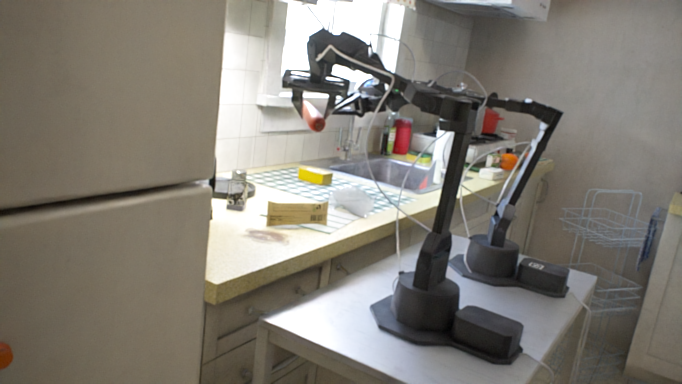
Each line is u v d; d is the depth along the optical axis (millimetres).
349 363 992
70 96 686
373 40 2618
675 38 2808
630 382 2776
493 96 3312
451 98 1025
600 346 3120
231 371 1196
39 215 693
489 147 2721
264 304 1238
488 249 1448
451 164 1071
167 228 867
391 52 2629
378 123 2636
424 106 1051
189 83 835
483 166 2706
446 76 3183
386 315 1151
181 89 825
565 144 3144
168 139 827
